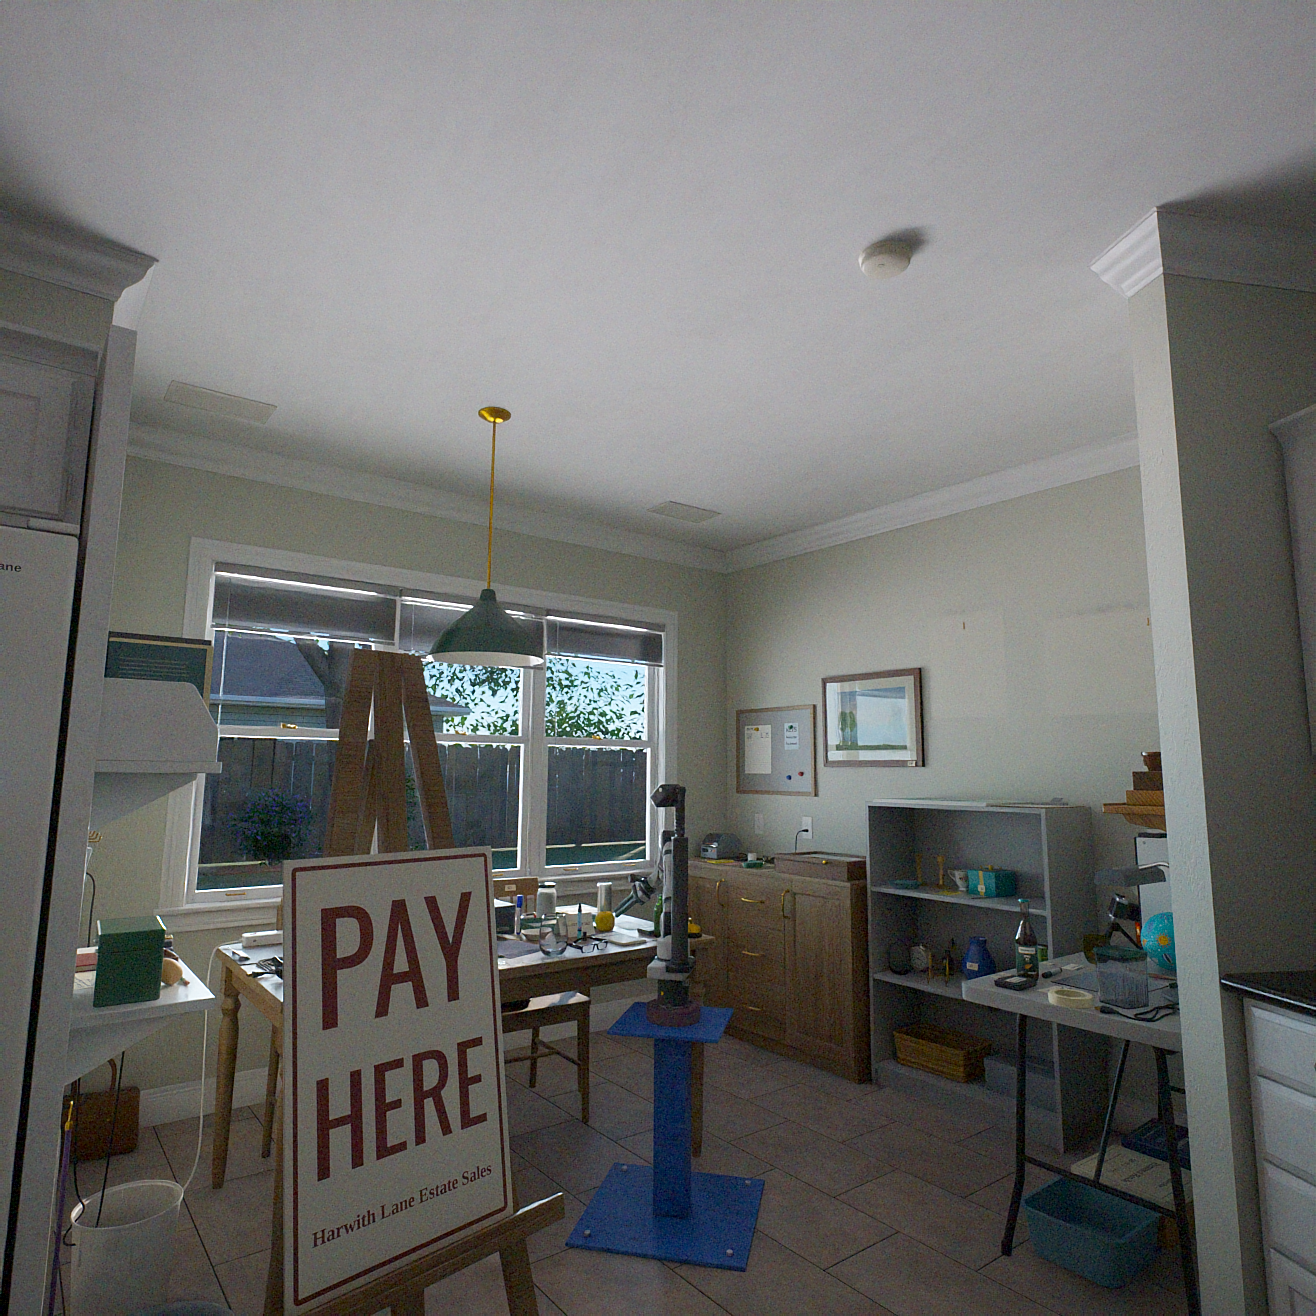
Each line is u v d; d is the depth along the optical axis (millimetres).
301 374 2931
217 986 3396
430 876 1346
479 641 2924
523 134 1815
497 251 2225
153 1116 3211
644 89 1692
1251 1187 1827
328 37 1578
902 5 1502
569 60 1625
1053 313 2501
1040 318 2529
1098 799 3415
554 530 4560
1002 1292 2223
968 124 1776
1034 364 2814
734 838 4833
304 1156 1112
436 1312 2121
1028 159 1876
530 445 3554
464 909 1377
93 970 1611
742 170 1918
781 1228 2525
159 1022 1590
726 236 2155
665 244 2190
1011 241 2165
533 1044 3633
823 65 1631
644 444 3533
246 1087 3410
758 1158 2984
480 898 1404
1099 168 1902
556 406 3171
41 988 1402
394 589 3991
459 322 2581
